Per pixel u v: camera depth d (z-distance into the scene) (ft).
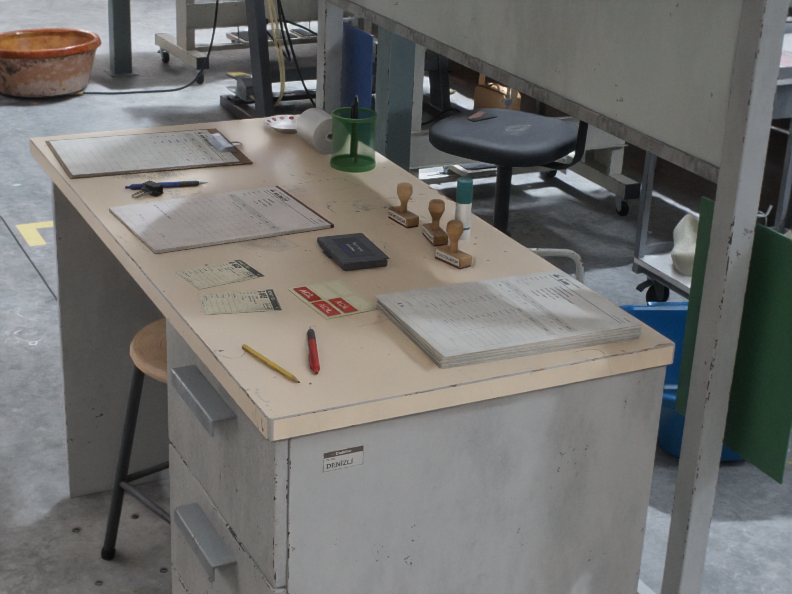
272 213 7.324
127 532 9.019
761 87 5.515
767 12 5.389
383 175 8.076
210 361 5.791
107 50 21.444
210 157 8.203
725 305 5.865
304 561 5.625
